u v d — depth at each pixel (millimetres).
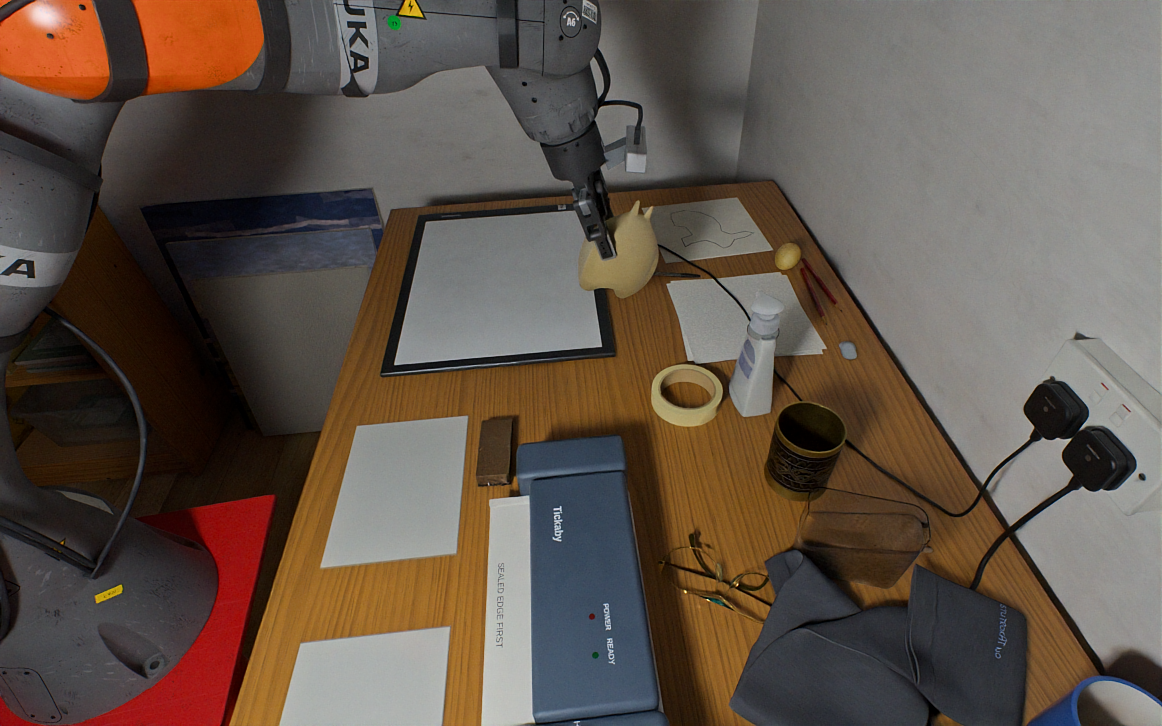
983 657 588
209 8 442
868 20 936
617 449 702
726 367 909
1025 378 678
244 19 462
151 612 706
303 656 613
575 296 1026
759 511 726
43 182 478
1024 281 667
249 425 1977
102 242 1544
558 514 641
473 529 719
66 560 592
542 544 615
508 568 642
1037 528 681
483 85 1459
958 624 603
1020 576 658
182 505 1779
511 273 1081
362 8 517
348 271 1679
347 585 671
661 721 496
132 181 1532
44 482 1834
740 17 1414
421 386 897
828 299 1023
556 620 558
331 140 1512
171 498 1798
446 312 1004
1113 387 531
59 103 494
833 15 1046
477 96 1476
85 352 1530
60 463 1755
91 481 1852
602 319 980
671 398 865
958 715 553
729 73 1499
